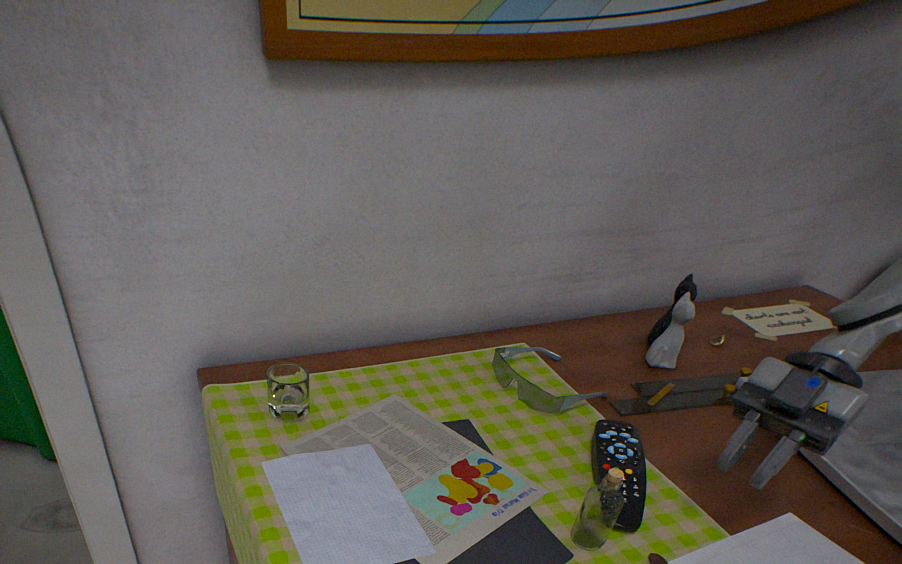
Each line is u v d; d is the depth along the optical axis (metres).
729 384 0.983
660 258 1.152
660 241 1.126
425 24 0.760
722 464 0.676
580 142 0.948
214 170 0.797
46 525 1.931
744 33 0.924
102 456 0.993
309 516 0.739
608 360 1.053
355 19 0.732
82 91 0.707
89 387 0.925
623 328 1.137
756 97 1.016
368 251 0.940
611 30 0.846
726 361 1.076
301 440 0.841
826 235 1.268
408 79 0.809
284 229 0.875
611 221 1.060
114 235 0.805
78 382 0.900
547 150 0.938
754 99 1.016
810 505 0.821
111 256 0.820
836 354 0.640
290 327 0.975
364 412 0.898
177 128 0.755
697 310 1.209
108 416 0.966
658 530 0.766
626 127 0.961
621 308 1.198
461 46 0.788
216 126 0.767
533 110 0.892
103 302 0.854
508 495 0.791
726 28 0.908
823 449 0.660
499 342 1.072
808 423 0.634
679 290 1.028
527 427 0.900
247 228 0.856
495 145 0.904
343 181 0.861
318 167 0.838
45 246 0.775
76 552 1.864
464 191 0.932
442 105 0.844
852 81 1.070
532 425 0.905
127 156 0.755
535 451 0.861
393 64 0.793
